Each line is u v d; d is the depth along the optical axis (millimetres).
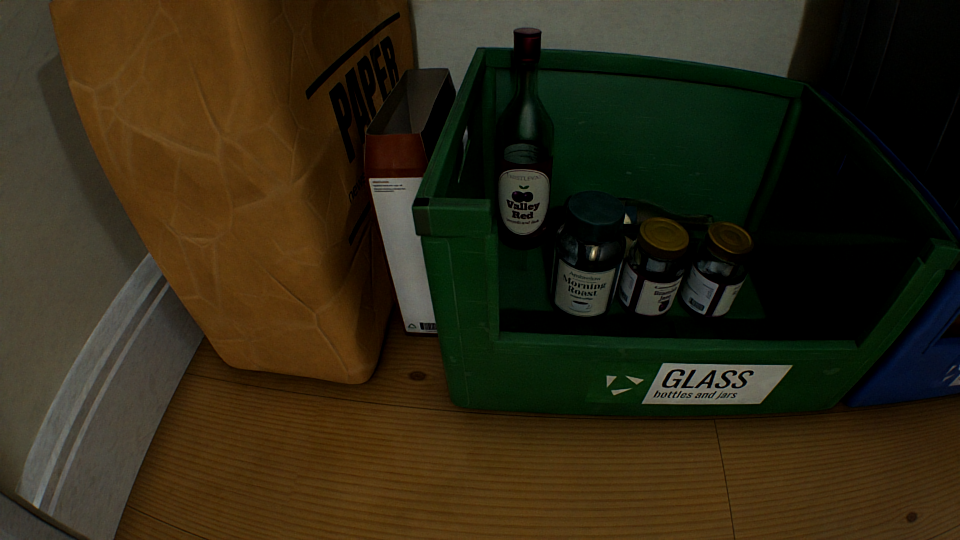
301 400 469
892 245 340
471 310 342
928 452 369
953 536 279
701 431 435
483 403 447
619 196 655
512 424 451
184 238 340
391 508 386
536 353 370
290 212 310
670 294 503
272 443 428
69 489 274
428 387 484
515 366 392
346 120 374
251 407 459
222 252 346
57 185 292
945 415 399
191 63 237
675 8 535
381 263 498
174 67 242
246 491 387
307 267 348
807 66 556
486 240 286
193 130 261
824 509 353
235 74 231
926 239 285
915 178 322
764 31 533
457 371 401
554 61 512
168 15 220
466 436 442
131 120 257
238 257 349
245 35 218
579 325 535
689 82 515
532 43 442
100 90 238
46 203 281
